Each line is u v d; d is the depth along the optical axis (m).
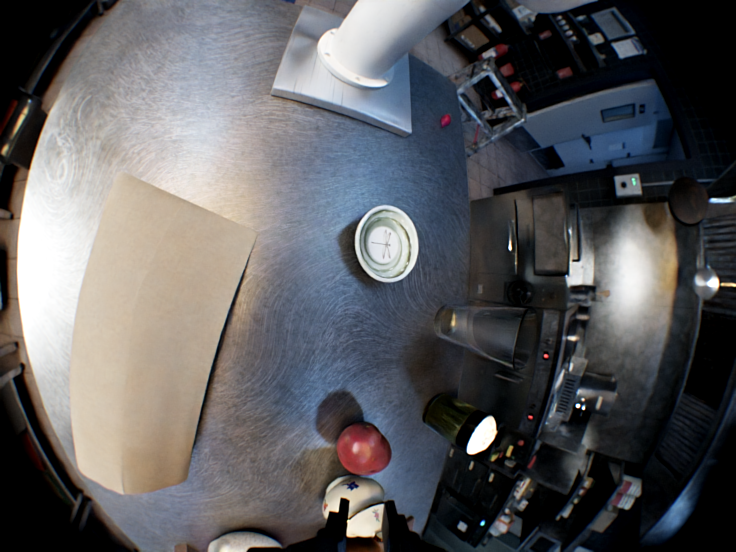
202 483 0.159
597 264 1.277
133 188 0.134
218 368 0.193
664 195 0.726
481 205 1.550
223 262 0.189
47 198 0.067
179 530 0.112
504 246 1.398
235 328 0.205
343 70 0.229
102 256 0.107
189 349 0.154
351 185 0.274
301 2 0.942
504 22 1.537
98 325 0.094
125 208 0.126
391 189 0.308
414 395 0.344
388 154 0.304
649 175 0.811
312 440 0.248
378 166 0.295
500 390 1.321
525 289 1.261
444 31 1.861
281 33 0.201
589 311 1.288
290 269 0.237
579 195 1.382
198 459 0.164
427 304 0.350
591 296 1.108
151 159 0.146
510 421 1.205
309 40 0.208
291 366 0.237
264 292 0.222
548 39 1.193
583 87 1.122
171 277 0.150
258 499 0.196
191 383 0.149
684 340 0.565
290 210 0.235
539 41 1.288
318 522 0.243
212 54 0.159
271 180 0.221
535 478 0.968
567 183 1.464
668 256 0.741
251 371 0.212
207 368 0.164
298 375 0.242
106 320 0.100
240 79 0.186
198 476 0.158
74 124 0.073
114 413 0.083
